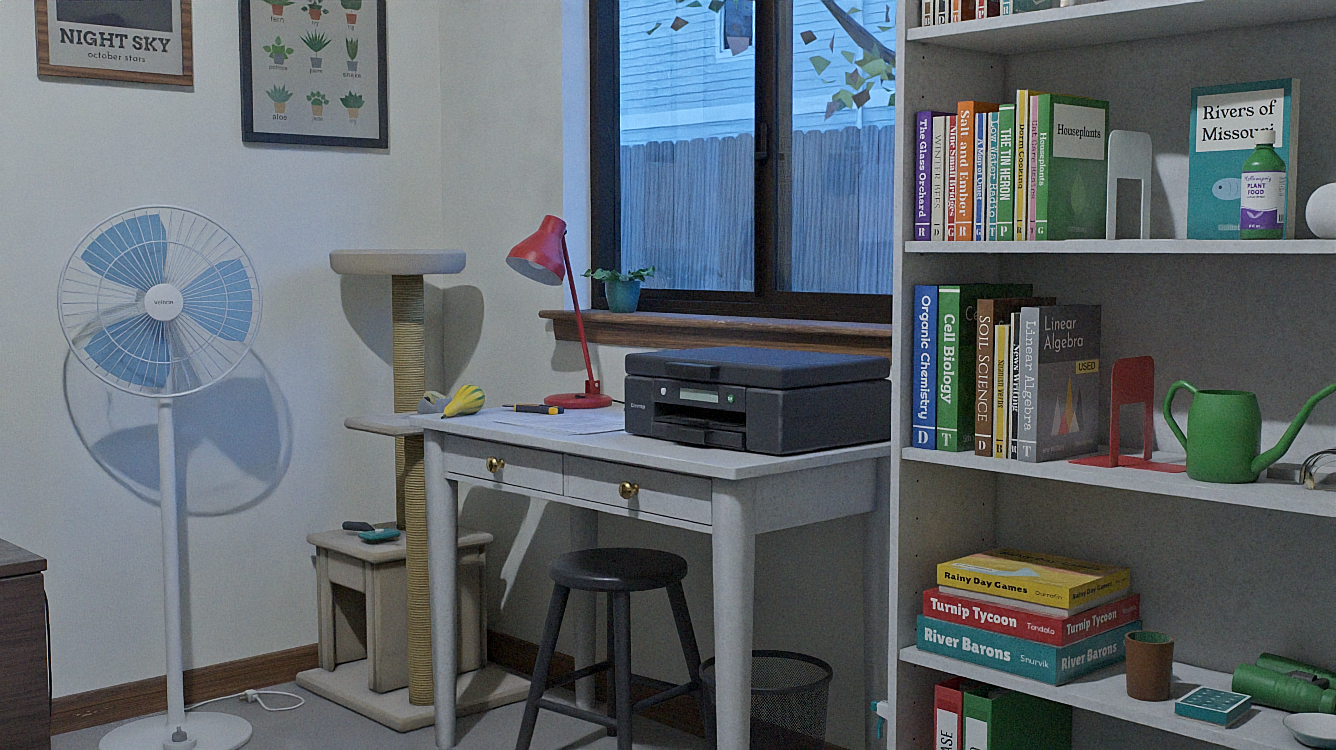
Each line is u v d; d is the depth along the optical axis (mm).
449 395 3903
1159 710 2086
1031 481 2513
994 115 2229
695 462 2443
